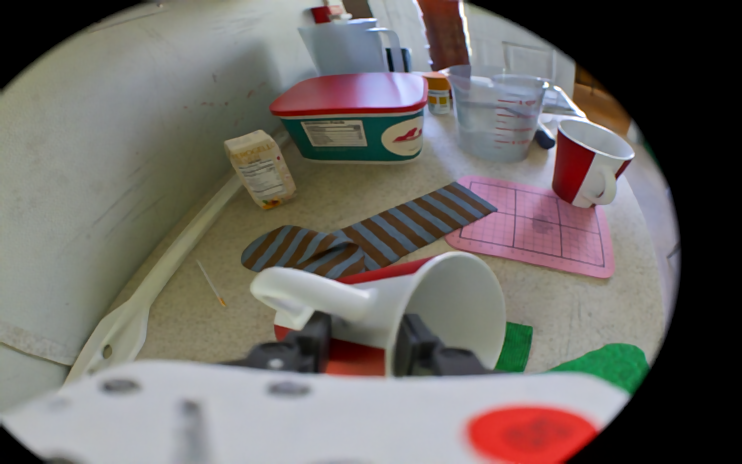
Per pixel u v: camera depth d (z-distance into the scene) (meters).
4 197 0.181
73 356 0.271
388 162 0.357
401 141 0.319
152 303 0.300
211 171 0.409
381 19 1.015
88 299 0.290
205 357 0.249
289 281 0.110
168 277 0.313
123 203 0.304
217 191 0.400
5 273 0.197
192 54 0.287
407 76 0.334
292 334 0.113
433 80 0.367
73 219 0.255
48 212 0.227
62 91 0.183
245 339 0.254
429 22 0.913
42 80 0.157
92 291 0.293
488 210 0.279
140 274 0.332
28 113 0.166
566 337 0.185
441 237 0.277
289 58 0.455
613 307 0.184
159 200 0.348
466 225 0.276
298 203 0.348
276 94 0.468
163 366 0.053
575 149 0.197
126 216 0.313
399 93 0.291
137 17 0.183
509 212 0.274
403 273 0.116
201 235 0.344
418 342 0.087
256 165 0.290
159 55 0.250
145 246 0.349
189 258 0.330
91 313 0.295
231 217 0.358
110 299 0.317
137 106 0.267
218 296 0.282
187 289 0.302
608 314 0.182
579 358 0.166
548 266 0.227
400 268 0.125
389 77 0.339
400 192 0.326
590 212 0.247
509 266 0.241
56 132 0.202
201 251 0.333
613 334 0.169
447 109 0.421
